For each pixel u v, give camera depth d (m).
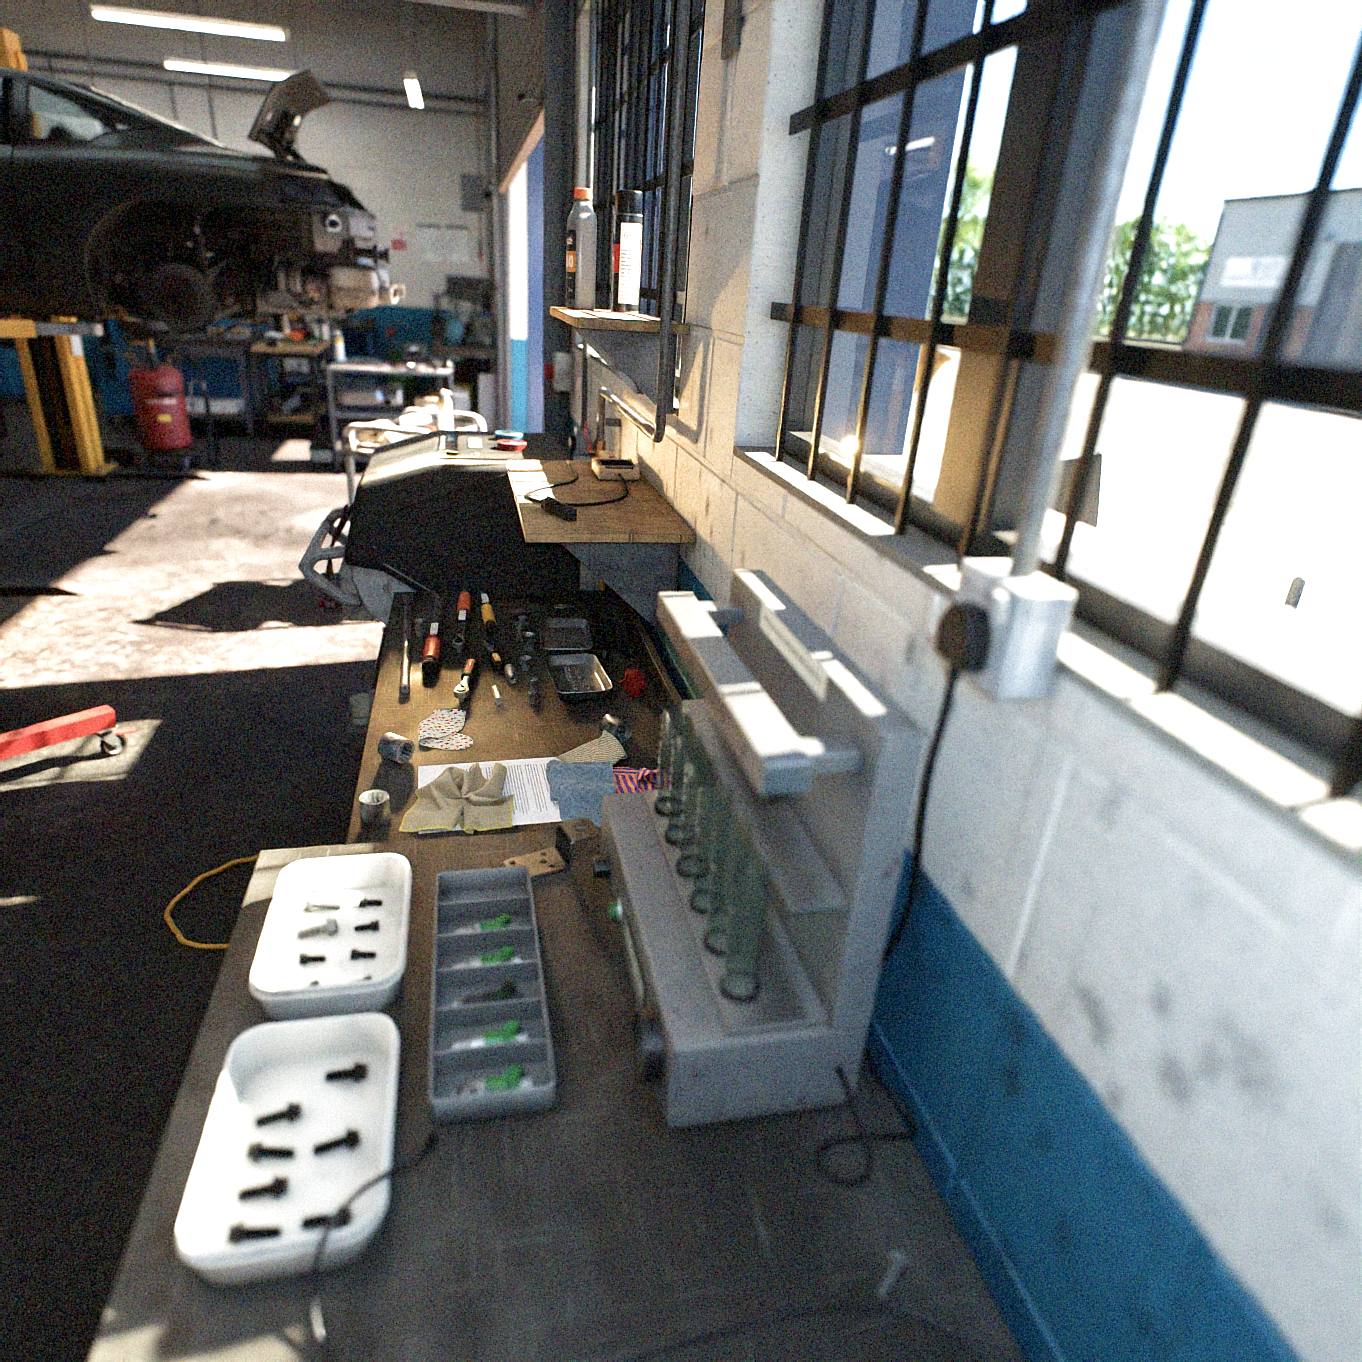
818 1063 0.864
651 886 1.034
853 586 1.040
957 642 0.692
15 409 9.372
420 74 10.819
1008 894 0.755
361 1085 0.888
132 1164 1.757
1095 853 0.647
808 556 1.171
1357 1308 0.463
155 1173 0.794
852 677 0.825
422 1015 0.981
